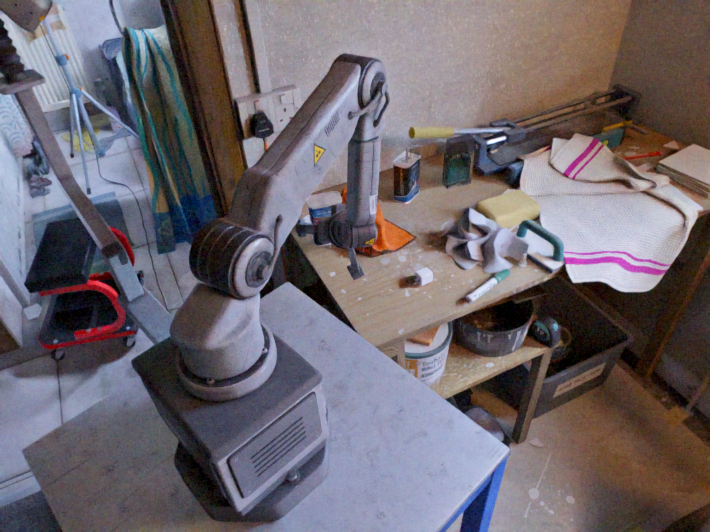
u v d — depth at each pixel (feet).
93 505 2.540
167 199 4.779
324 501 2.489
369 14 3.940
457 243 3.932
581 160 4.615
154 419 2.877
